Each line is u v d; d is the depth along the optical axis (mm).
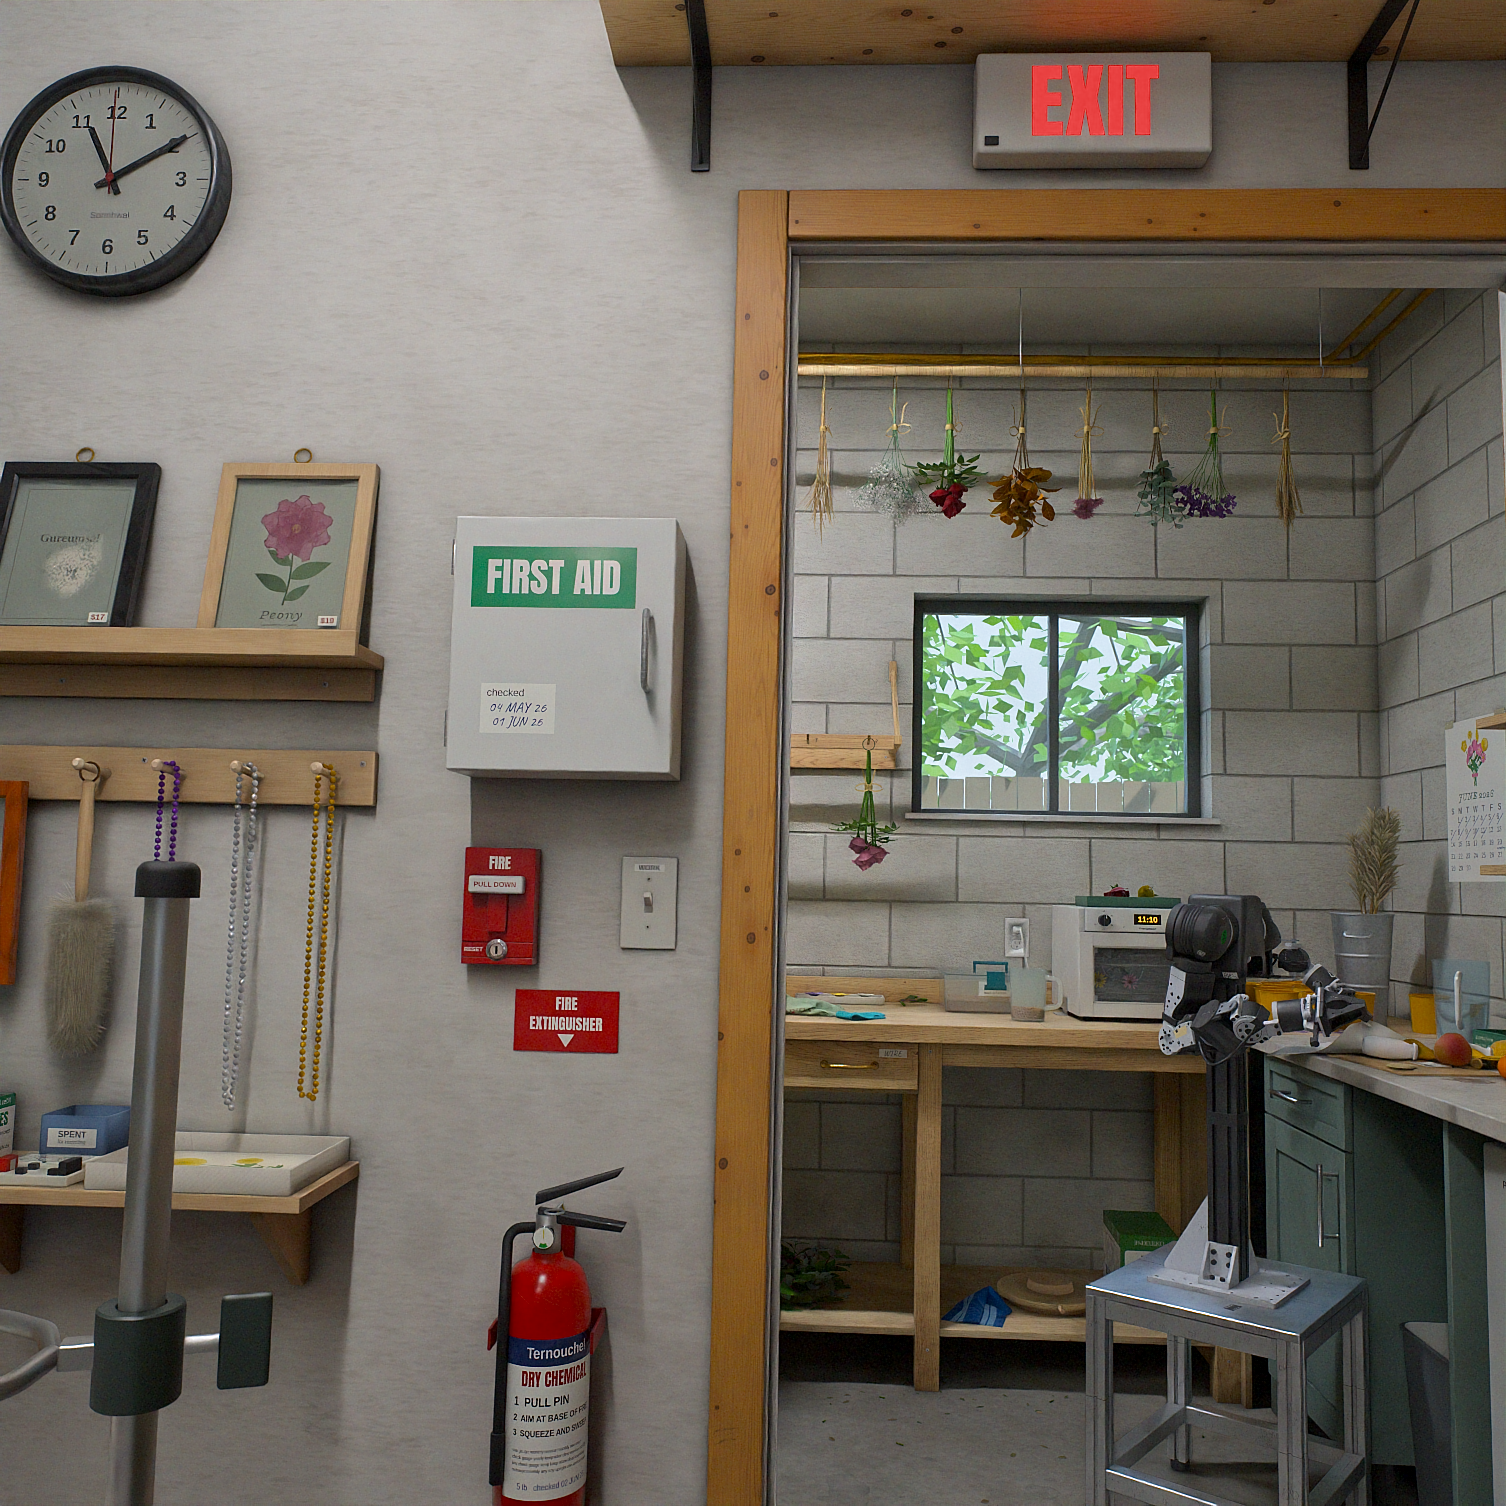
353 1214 1612
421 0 1759
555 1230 1515
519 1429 1461
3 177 1724
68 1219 1627
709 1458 1552
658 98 1730
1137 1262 2697
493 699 1545
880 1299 3437
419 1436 1583
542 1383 1463
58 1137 1555
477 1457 1578
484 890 1590
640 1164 1602
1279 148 1686
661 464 1684
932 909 3890
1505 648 3178
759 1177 1580
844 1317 3288
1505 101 1679
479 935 1607
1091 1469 2492
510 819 1649
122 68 1728
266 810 1664
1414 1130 2673
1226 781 3887
